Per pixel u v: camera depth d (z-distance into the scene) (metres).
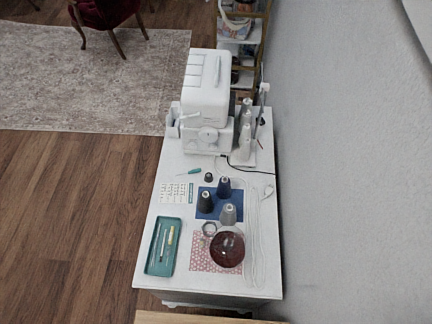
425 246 0.320
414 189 0.343
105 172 1.977
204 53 0.913
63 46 2.745
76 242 1.707
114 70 2.553
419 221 0.331
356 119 0.510
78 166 2.001
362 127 0.486
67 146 2.095
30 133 2.159
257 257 0.857
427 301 0.317
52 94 2.382
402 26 0.395
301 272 0.766
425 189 0.325
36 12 3.061
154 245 0.871
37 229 1.747
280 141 1.154
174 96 2.384
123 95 2.382
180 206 0.945
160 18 3.030
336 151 0.589
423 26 0.326
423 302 0.322
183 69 2.572
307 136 0.796
